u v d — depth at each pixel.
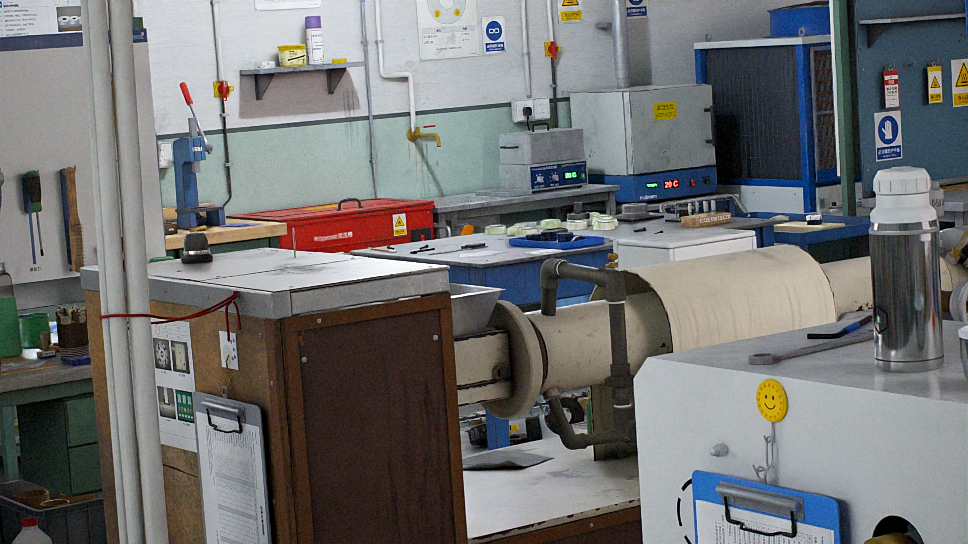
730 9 9.766
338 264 3.383
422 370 3.236
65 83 5.190
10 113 5.112
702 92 9.112
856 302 3.994
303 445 3.115
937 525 2.011
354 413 3.168
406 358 3.217
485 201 8.491
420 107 8.798
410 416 3.228
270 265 3.428
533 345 3.523
